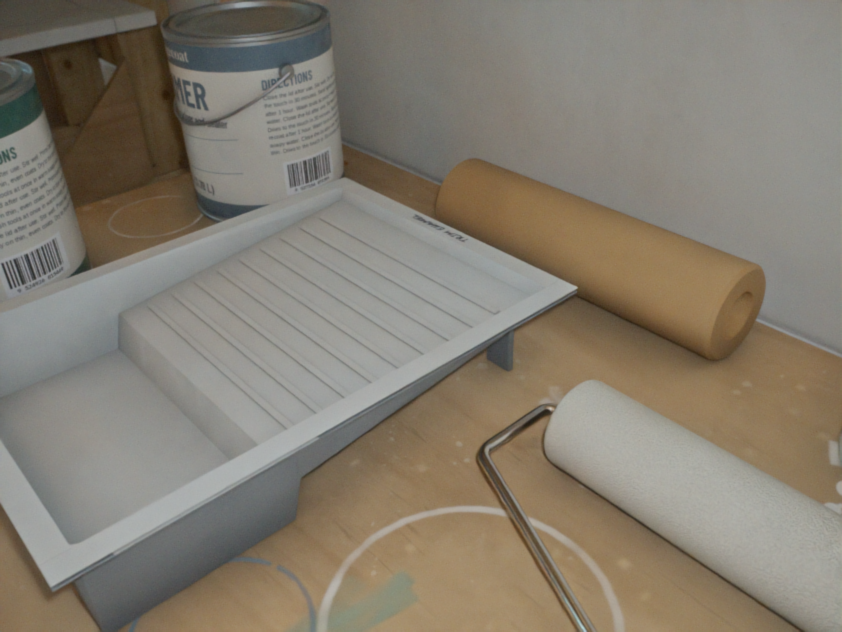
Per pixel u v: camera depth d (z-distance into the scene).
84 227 0.858
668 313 0.606
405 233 0.689
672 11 0.682
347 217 0.722
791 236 0.680
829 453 0.534
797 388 0.591
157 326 0.623
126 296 0.644
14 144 0.638
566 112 0.813
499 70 0.861
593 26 0.749
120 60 1.237
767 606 0.423
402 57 0.974
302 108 0.794
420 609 0.444
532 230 0.691
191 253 0.669
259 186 0.817
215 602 0.452
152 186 0.942
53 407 0.594
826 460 0.529
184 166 1.366
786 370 0.610
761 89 0.650
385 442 0.558
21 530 0.408
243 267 0.676
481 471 0.531
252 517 0.471
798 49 0.615
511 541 0.481
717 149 0.701
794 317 0.707
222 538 0.461
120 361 0.640
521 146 0.880
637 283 0.621
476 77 0.891
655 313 0.616
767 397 0.584
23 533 0.407
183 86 0.785
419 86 0.971
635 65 0.731
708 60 0.675
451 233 0.664
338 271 0.652
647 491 0.455
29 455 0.551
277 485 0.473
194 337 0.606
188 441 0.557
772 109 0.649
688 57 0.688
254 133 0.787
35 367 0.615
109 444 0.558
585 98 0.788
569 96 0.802
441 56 0.921
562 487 0.517
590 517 0.495
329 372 0.555
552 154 0.850
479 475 0.528
